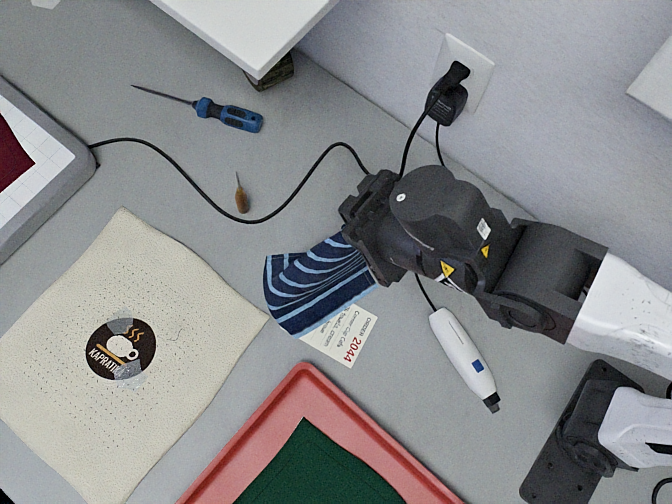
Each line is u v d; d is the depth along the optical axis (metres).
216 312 0.908
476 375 0.859
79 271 0.928
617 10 0.633
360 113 1.044
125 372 0.873
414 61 0.908
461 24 0.792
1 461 0.834
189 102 1.026
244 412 0.862
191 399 0.862
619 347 0.518
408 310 0.919
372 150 1.018
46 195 0.938
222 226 0.964
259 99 1.051
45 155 0.964
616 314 0.506
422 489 0.826
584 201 0.881
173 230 0.961
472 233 0.538
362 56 0.986
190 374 0.875
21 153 0.964
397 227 0.637
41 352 0.883
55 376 0.867
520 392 0.878
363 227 0.645
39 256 0.942
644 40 0.637
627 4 0.621
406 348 0.898
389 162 1.010
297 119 1.038
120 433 0.845
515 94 0.818
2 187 0.942
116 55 1.080
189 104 1.027
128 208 0.973
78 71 1.067
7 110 0.993
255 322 0.903
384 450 0.843
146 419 0.851
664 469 0.842
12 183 0.946
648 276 0.907
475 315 0.918
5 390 0.862
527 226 0.573
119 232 0.952
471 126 0.929
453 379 0.883
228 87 1.059
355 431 0.852
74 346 0.885
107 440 0.841
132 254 0.940
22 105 0.996
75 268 0.930
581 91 0.740
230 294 0.918
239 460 0.836
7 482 0.824
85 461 0.830
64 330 0.895
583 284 0.541
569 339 0.541
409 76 0.942
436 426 0.859
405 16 0.851
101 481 0.821
